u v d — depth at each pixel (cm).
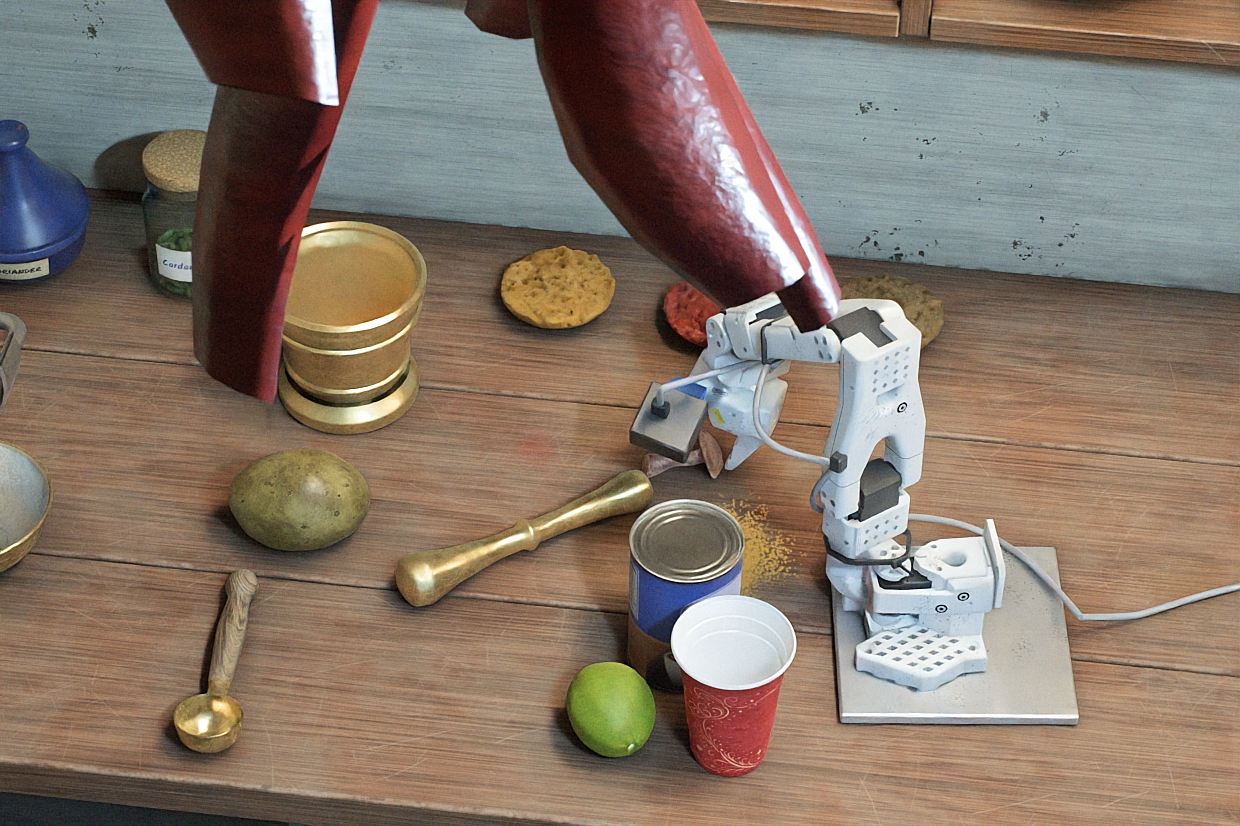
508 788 201.2
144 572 214.7
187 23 25.6
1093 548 217.7
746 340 205.2
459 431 225.3
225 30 25.4
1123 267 237.1
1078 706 207.0
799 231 33.5
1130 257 236.3
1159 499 221.3
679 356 231.5
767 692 195.7
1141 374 230.8
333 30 30.1
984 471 223.1
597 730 199.7
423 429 225.4
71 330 232.7
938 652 206.9
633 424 208.9
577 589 214.1
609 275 234.3
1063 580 215.4
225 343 31.9
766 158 33.4
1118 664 210.2
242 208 31.6
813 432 225.8
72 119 240.0
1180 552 217.5
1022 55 224.3
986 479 222.5
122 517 218.5
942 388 229.4
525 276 233.8
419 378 229.4
